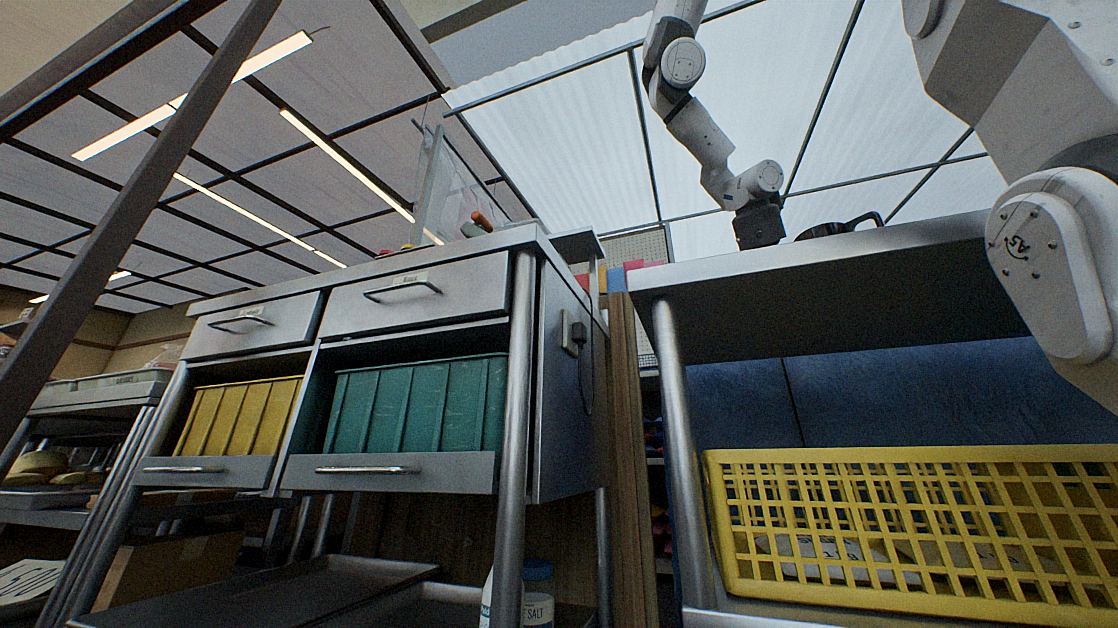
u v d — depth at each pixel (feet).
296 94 7.437
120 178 9.599
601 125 7.332
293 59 6.766
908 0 1.240
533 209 9.799
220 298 2.826
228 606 2.558
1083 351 0.824
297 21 6.165
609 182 9.036
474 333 2.028
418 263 2.181
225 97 7.463
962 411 2.650
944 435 2.612
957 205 10.473
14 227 11.554
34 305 16.021
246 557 5.854
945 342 2.517
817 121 7.416
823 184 9.388
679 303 1.887
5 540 3.648
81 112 7.713
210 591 2.652
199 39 6.170
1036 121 1.005
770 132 7.651
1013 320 2.143
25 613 2.560
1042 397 2.502
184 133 3.080
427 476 1.656
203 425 2.547
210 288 16.262
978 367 2.686
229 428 2.404
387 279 2.242
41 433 5.935
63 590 2.293
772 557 1.357
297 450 2.087
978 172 9.084
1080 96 0.887
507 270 1.942
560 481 1.827
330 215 11.348
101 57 6.242
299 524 3.681
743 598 1.358
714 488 1.505
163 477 2.293
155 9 5.470
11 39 5.936
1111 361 0.799
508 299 1.905
